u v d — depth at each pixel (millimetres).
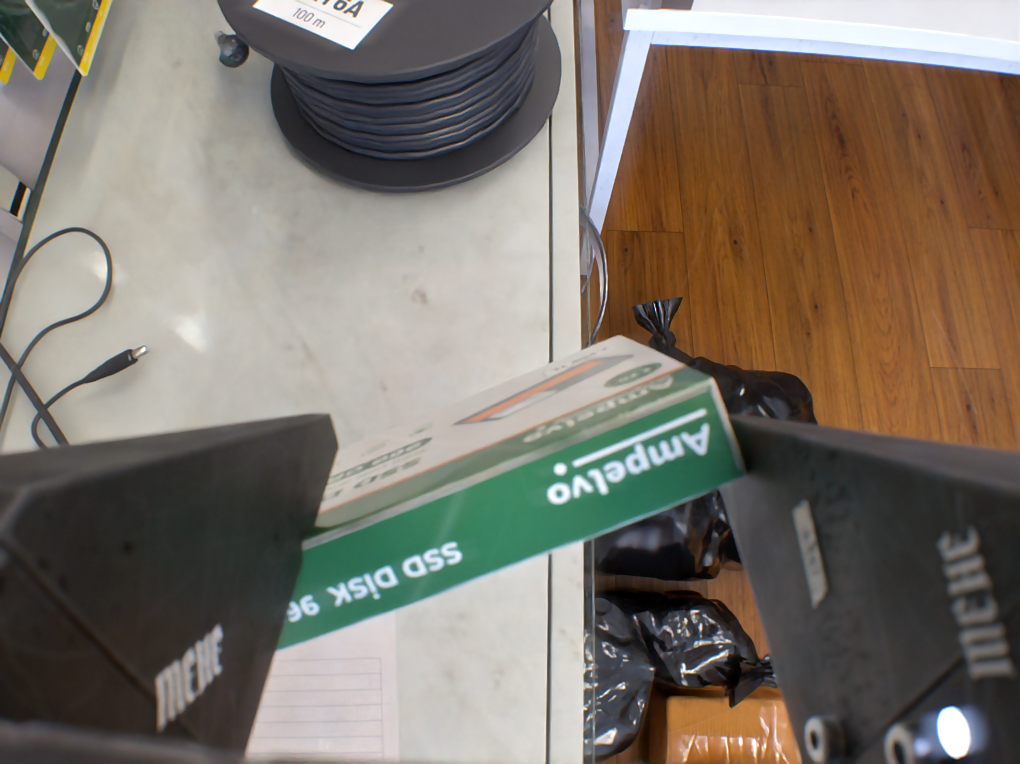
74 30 361
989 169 1525
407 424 212
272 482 106
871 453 73
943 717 57
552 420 131
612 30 1688
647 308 1175
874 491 72
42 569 52
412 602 121
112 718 61
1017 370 1360
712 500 994
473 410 183
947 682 57
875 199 1504
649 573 1021
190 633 78
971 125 1568
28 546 50
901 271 1443
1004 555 50
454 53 299
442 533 119
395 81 329
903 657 64
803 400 1102
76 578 56
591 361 181
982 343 1382
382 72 298
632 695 898
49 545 53
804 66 1636
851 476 78
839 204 1502
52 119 472
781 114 1588
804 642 89
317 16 311
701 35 766
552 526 118
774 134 1569
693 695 1066
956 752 54
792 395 1102
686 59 1650
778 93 1609
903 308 1415
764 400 1070
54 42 387
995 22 712
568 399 145
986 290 1422
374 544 120
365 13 310
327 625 123
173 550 74
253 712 96
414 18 308
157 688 69
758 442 111
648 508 116
